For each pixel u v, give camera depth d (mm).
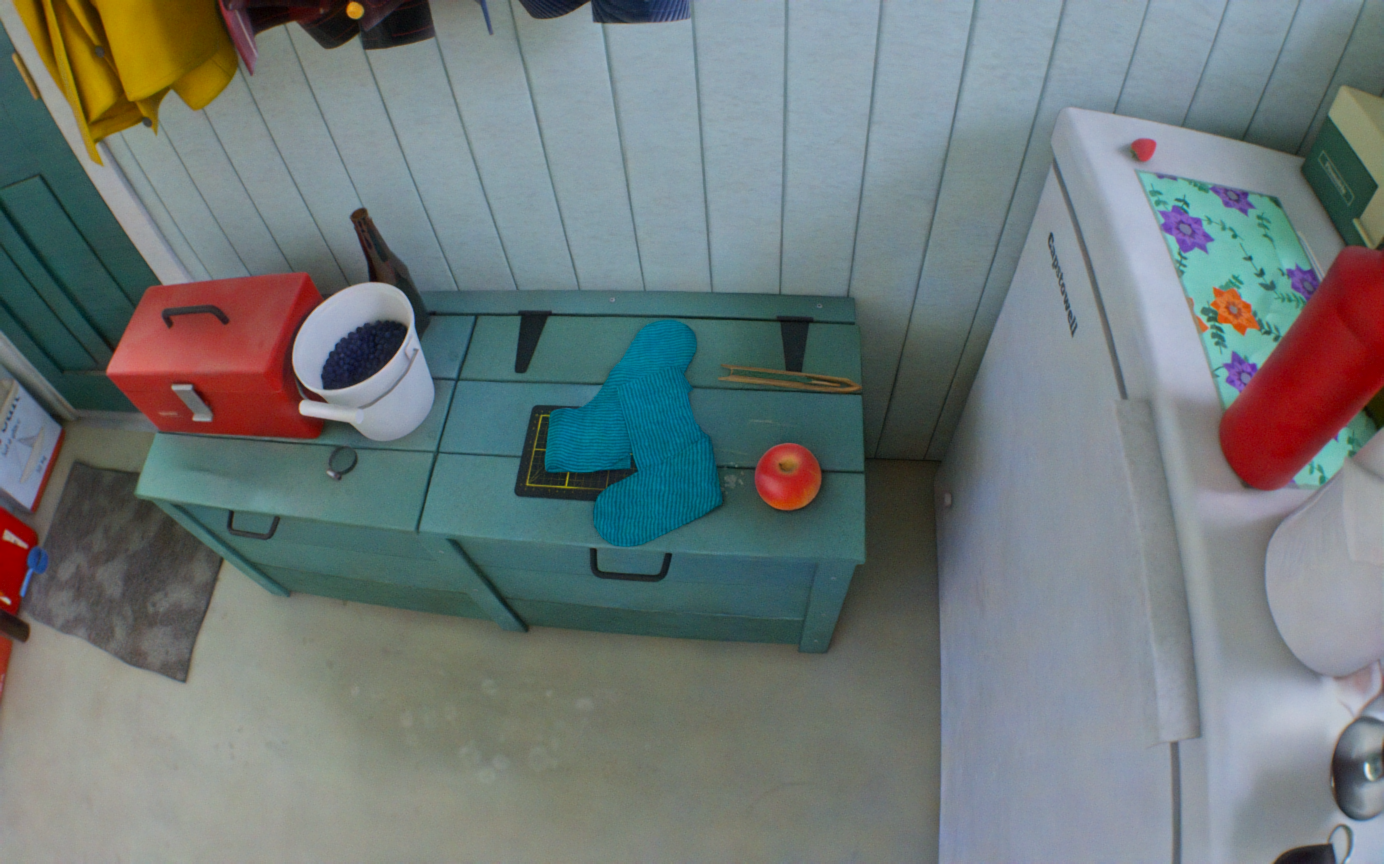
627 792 1154
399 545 1026
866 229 965
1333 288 344
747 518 907
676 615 1169
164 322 910
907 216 939
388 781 1158
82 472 1502
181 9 561
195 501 941
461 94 813
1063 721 655
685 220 978
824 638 1190
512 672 1268
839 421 972
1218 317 553
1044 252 797
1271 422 424
